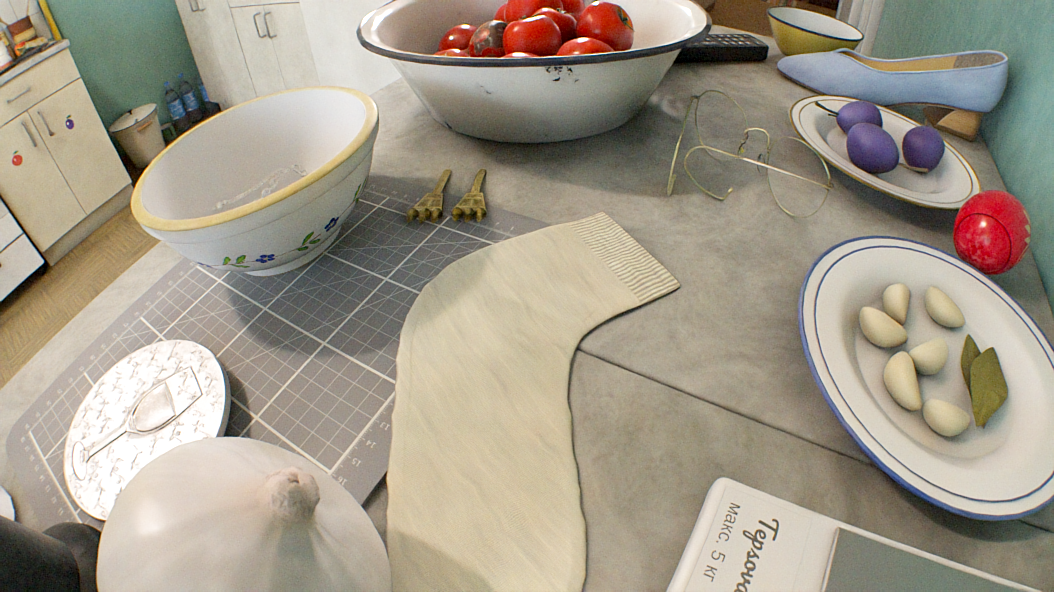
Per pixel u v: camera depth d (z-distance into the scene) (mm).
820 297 223
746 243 280
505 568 163
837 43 441
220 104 2543
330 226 249
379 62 1613
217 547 93
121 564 85
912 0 817
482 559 165
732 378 217
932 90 378
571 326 239
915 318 227
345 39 1611
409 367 221
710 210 303
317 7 1564
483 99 318
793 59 447
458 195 321
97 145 1678
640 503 180
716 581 141
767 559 144
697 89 434
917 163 318
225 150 294
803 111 367
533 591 156
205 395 199
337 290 261
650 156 348
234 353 232
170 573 85
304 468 131
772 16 475
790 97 430
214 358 214
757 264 268
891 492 170
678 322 241
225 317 250
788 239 282
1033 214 280
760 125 385
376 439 199
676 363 225
